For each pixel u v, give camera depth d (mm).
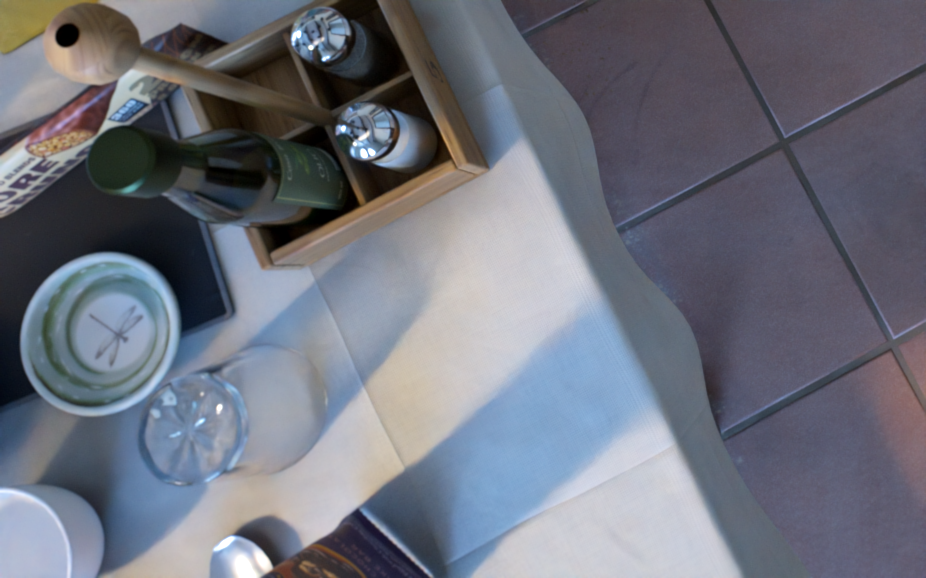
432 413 650
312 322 661
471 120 680
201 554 638
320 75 666
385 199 623
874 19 1456
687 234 1411
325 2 644
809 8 1460
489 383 652
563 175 716
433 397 651
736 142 1431
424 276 664
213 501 643
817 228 1408
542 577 632
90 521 610
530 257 665
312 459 647
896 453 1357
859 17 1457
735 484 748
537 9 1468
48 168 647
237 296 664
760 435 1365
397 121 601
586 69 1452
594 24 1463
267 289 665
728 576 630
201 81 493
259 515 642
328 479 644
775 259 1402
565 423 647
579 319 658
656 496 639
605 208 813
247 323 661
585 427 646
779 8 1461
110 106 641
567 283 662
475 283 663
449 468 644
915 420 1364
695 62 1451
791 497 1351
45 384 633
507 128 679
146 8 698
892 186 1417
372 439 648
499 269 664
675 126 1436
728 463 767
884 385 1372
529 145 679
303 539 639
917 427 1362
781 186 1419
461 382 653
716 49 1453
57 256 668
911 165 1421
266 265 617
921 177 1418
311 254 640
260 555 628
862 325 1385
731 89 1444
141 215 671
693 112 1439
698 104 1441
